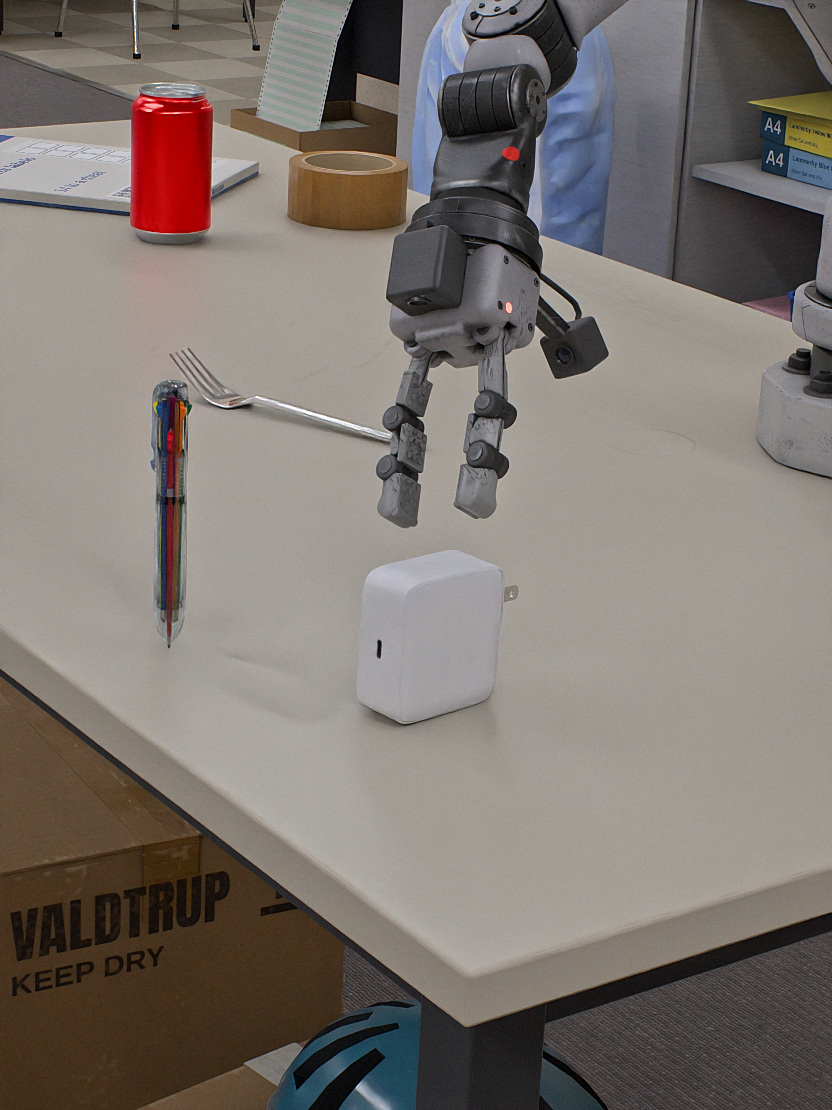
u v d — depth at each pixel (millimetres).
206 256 2041
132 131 2055
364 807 1100
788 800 1127
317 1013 2169
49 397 1653
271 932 2118
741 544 1446
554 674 1252
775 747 1181
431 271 1207
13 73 7165
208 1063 2131
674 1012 2416
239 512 1457
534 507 1490
